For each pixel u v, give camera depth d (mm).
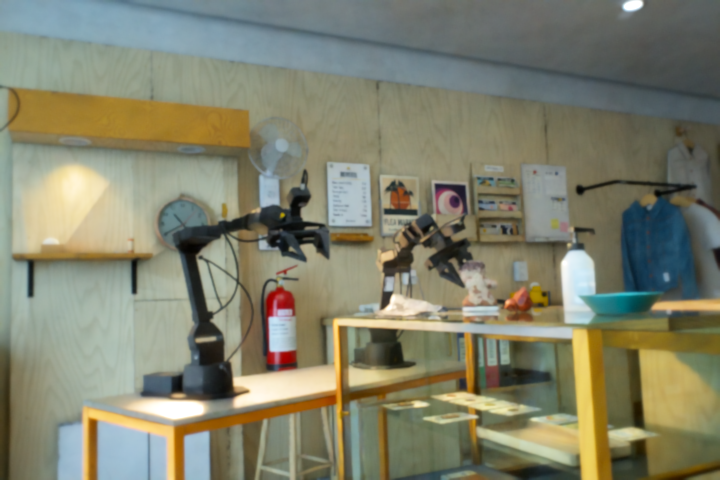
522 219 3803
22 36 2738
